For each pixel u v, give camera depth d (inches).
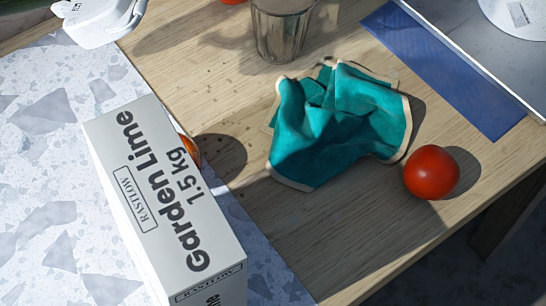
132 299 31.34
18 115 35.54
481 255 66.35
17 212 33.08
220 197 33.85
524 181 55.00
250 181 34.39
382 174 34.86
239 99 36.59
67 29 28.63
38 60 37.16
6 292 31.27
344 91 35.98
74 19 28.58
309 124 35.23
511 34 38.48
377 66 37.93
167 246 22.33
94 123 24.34
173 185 23.32
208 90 36.78
